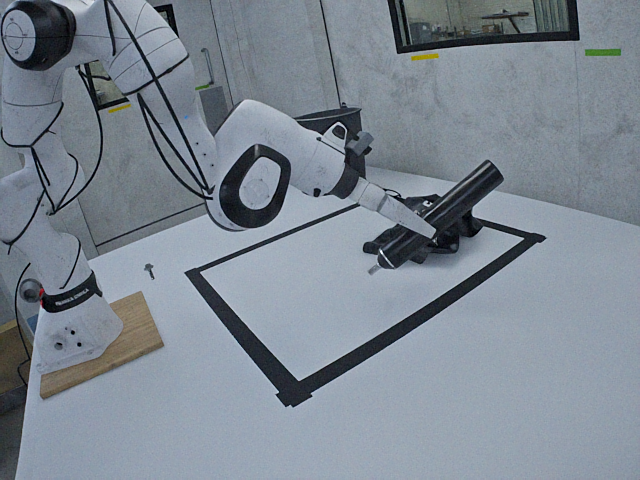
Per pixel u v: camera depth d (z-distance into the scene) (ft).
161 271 3.533
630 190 2.917
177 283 3.242
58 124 1.972
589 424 1.297
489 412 1.523
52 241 2.128
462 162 4.499
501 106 3.769
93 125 6.137
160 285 3.266
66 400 2.028
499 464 1.279
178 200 7.389
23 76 1.636
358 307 2.461
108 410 1.925
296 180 1.887
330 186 1.893
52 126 1.912
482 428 1.458
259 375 2.046
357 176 1.980
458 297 2.336
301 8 5.241
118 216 6.785
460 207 2.115
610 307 1.882
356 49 5.139
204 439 1.681
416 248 2.206
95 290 2.428
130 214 6.915
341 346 2.149
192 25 6.650
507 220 3.151
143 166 6.846
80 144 6.085
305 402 1.813
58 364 2.261
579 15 2.669
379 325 2.254
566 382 1.535
